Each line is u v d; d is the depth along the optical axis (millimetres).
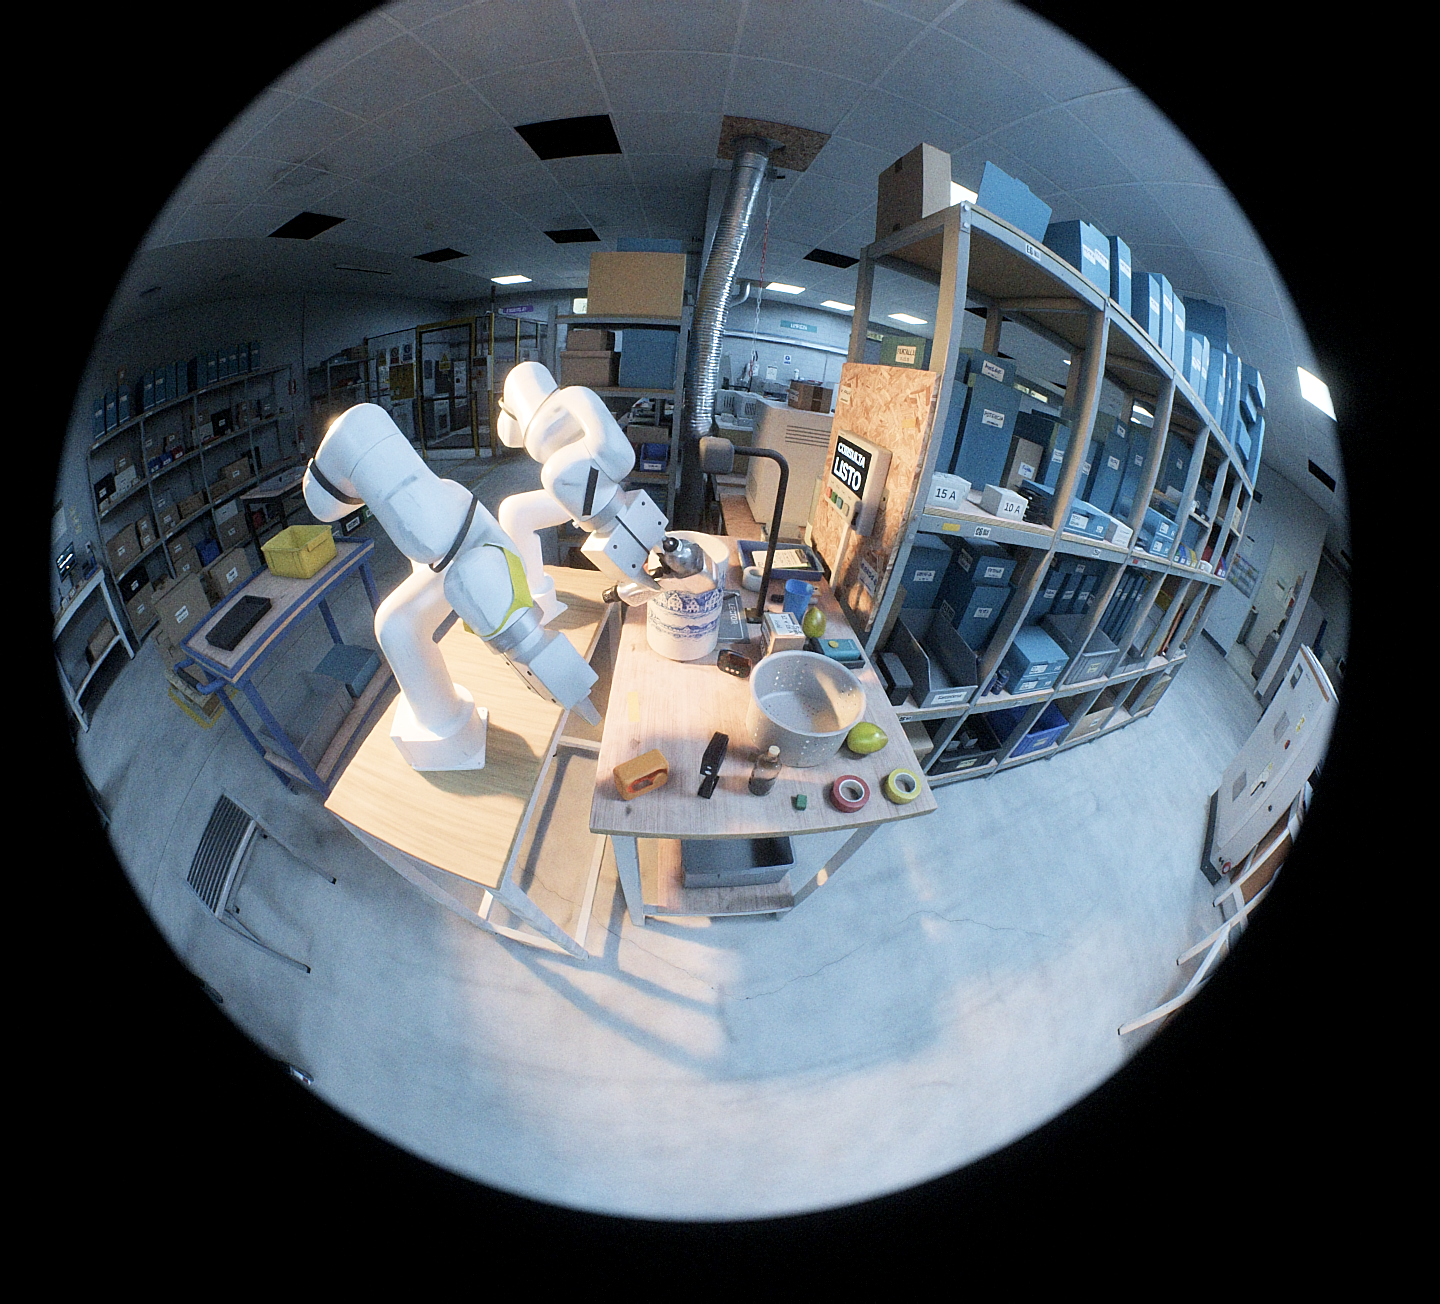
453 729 494
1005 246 489
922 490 754
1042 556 864
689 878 865
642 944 881
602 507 505
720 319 2026
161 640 724
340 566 1016
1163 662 1276
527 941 740
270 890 500
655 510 588
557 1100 314
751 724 632
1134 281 508
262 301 1944
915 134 960
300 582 913
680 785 555
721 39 534
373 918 674
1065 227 516
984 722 1496
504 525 742
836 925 949
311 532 1036
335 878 726
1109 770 1320
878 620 915
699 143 1513
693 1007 697
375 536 2994
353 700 1170
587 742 1442
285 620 749
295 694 1013
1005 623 1004
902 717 1114
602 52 589
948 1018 528
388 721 547
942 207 608
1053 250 608
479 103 771
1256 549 1530
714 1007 699
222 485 2045
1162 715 1580
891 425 829
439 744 476
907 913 951
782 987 759
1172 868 561
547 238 3410
